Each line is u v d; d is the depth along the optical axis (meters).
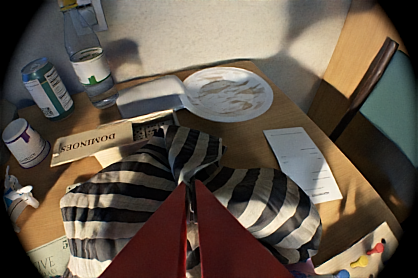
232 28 0.492
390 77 0.439
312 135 0.342
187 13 0.431
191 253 0.138
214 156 0.219
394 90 0.436
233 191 0.149
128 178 0.192
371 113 0.510
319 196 0.259
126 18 0.394
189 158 0.209
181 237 0.060
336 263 0.188
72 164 0.299
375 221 0.231
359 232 0.223
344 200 0.255
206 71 0.460
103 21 0.377
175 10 0.417
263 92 0.404
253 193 0.155
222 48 0.525
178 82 0.416
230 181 0.198
